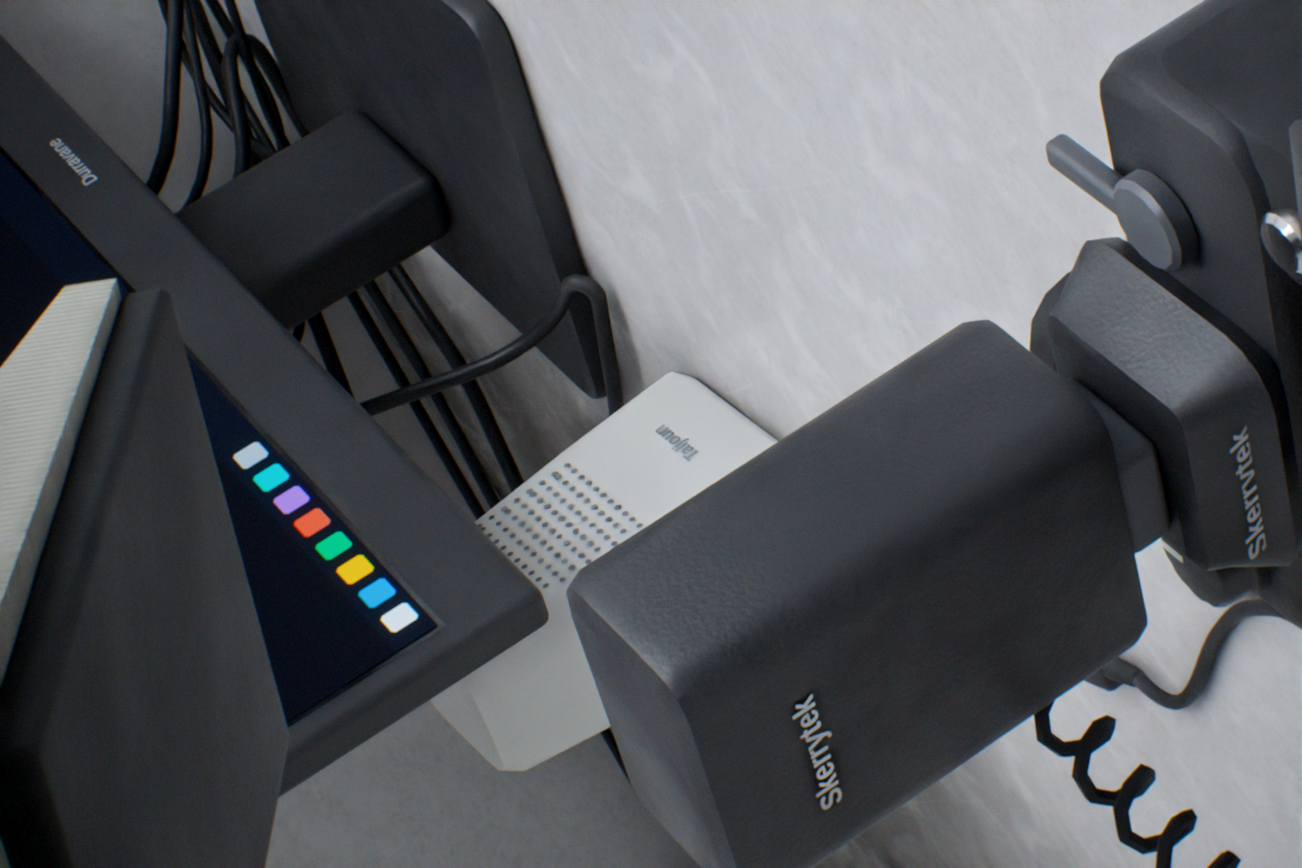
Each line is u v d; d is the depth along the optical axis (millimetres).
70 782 128
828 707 665
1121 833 703
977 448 669
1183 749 1123
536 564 1276
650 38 1186
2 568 132
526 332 1388
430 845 1666
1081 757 703
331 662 1171
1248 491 692
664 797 686
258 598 1196
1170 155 671
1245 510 698
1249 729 1070
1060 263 1006
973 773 1311
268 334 1286
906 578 661
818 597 655
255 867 152
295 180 1447
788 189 1153
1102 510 682
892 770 684
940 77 1007
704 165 1208
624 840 1694
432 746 1669
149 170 1644
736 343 1278
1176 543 709
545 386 1516
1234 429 684
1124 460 689
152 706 140
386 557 1199
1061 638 693
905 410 680
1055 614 689
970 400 678
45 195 1362
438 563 1193
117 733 134
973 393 679
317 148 1458
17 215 1357
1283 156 648
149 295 151
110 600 136
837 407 685
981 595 674
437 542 1199
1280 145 649
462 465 1681
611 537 1274
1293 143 148
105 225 1344
